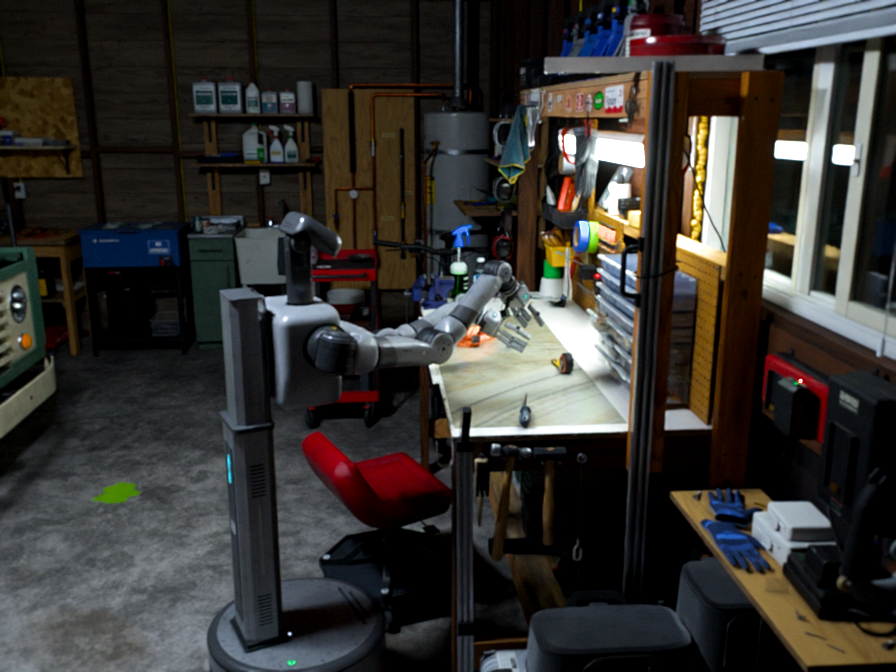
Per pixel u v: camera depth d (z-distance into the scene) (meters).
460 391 2.639
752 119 2.092
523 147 3.654
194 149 6.696
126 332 6.378
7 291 3.924
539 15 5.534
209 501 3.970
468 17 6.612
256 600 2.415
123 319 6.349
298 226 2.242
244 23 6.497
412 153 6.728
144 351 6.471
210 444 4.652
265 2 6.472
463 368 2.877
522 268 4.082
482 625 3.006
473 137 6.184
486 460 2.280
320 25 6.542
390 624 2.937
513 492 3.361
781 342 2.135
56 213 6.736
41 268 6.833
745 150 2.109
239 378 2.269
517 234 4.044
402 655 2.842
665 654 2.093
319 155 6.781
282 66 6.594
